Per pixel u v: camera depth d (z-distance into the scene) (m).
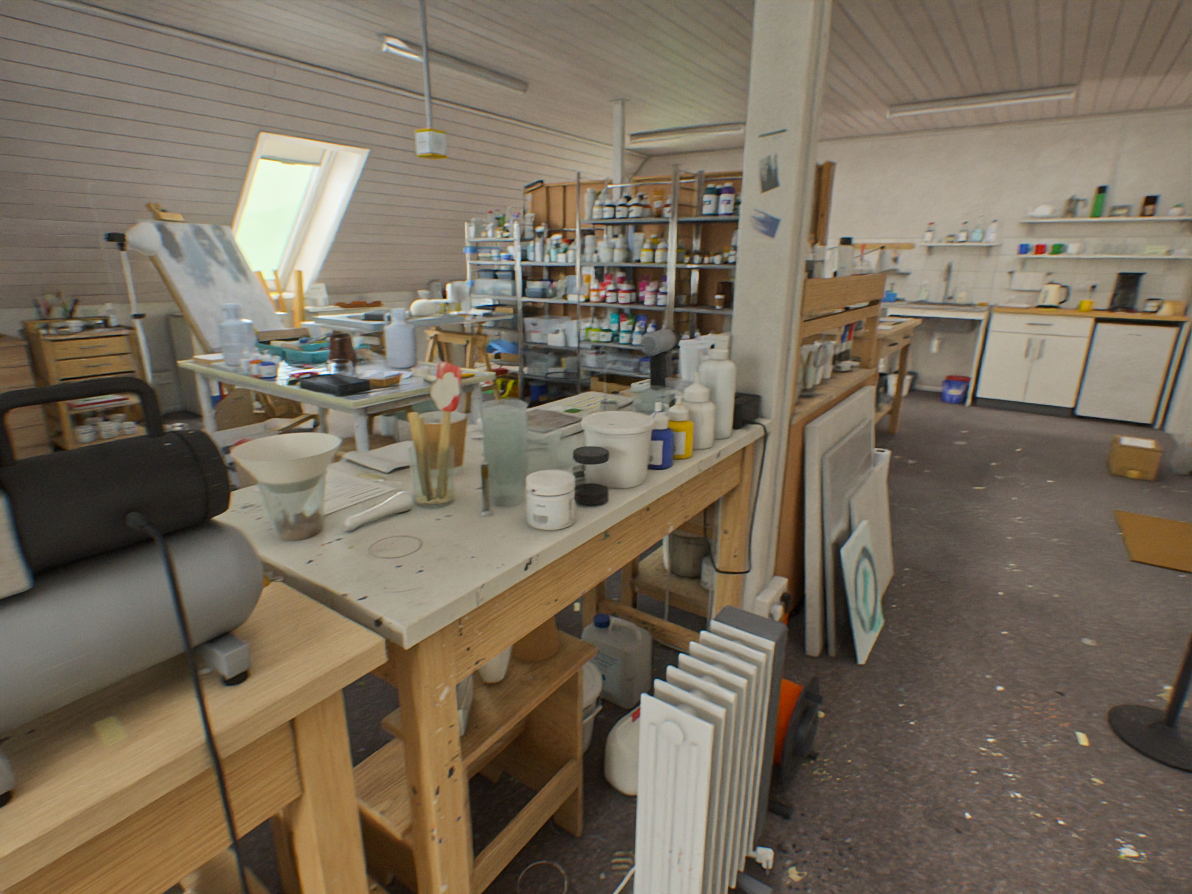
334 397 2.512
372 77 4.389
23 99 3.323
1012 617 2.338
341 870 0.731
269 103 4.161
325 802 0.695
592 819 1.475
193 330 4.031
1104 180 5.268
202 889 0.998
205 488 0.625
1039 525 3.160
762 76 1.468
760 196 1.536
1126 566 2.743
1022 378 5.447
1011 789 1.574
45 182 3.725
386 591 0.782
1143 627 2.284
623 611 1.997
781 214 1.517
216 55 3.721
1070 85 4.359
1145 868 1.373
